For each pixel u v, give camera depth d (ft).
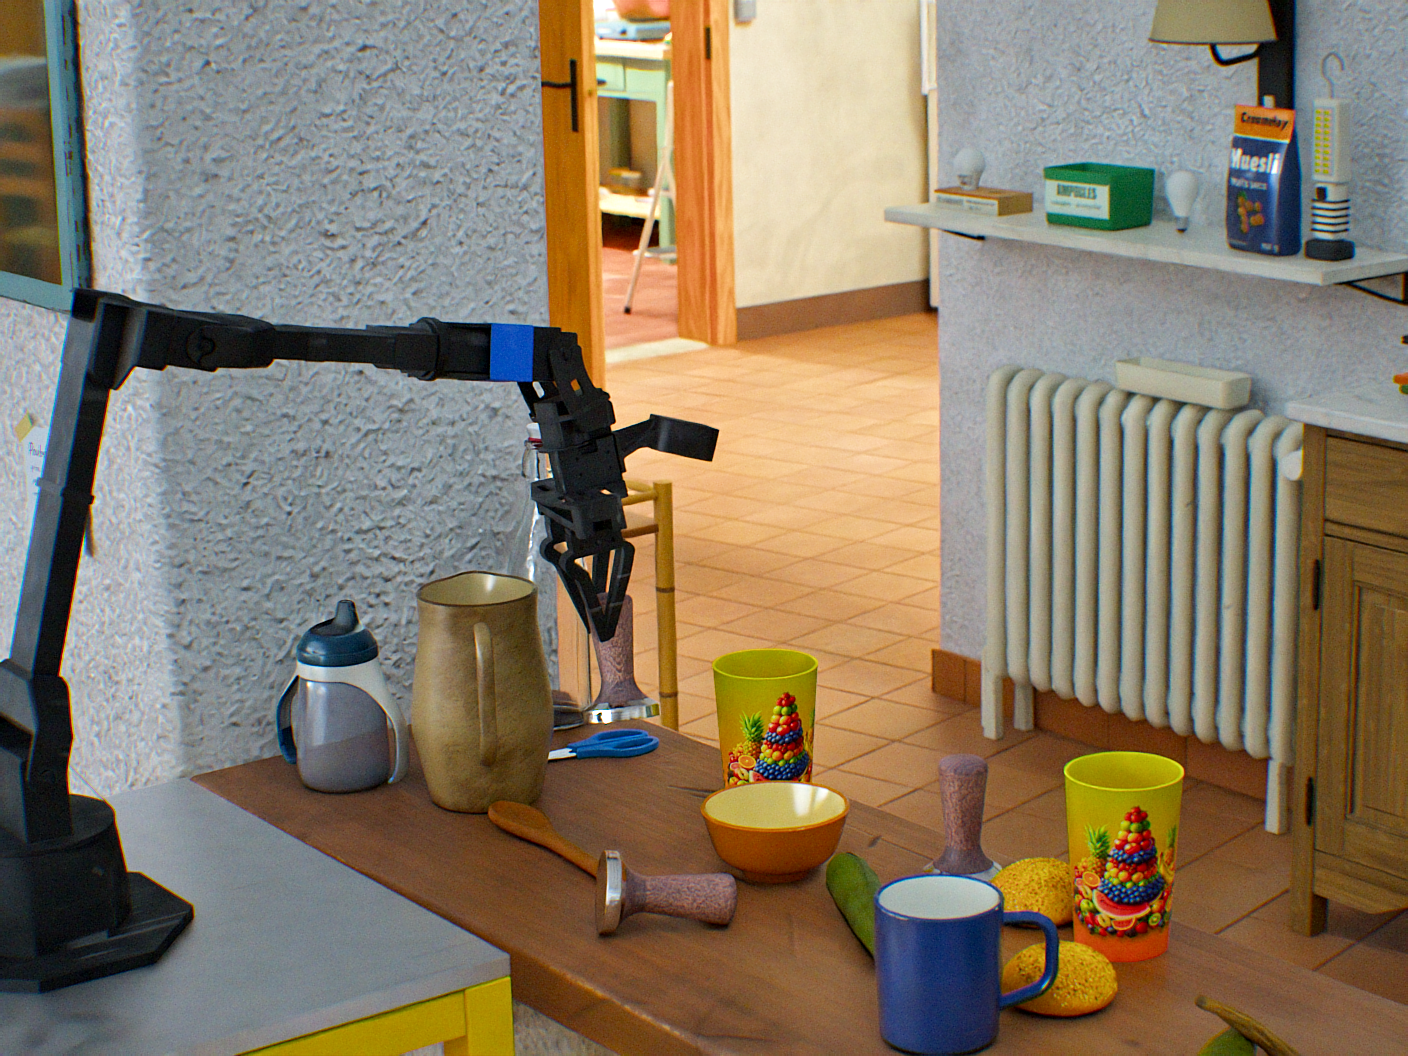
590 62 25.730
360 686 7.526
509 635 7.306
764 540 23.302
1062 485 17.306
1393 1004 6.064
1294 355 16.216
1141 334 17.149
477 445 8.168
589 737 8.005
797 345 31.724
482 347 6.817
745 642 20.439
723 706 7.180
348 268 7.807
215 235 7.539
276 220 7.644
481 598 7.563
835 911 6.690
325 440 7.856
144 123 7.359
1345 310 15.863
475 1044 6.274
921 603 21.326
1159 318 17.010
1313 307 16.045
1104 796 6.243
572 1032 6.705
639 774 7.686
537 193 8.148
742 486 25.163
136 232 7.421
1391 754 14.193
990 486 17.801
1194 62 16.449
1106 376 17.442
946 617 18.985
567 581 7.137
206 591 7.706
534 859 7.073
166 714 7.728
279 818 7.402
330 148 7.708
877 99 32.646
